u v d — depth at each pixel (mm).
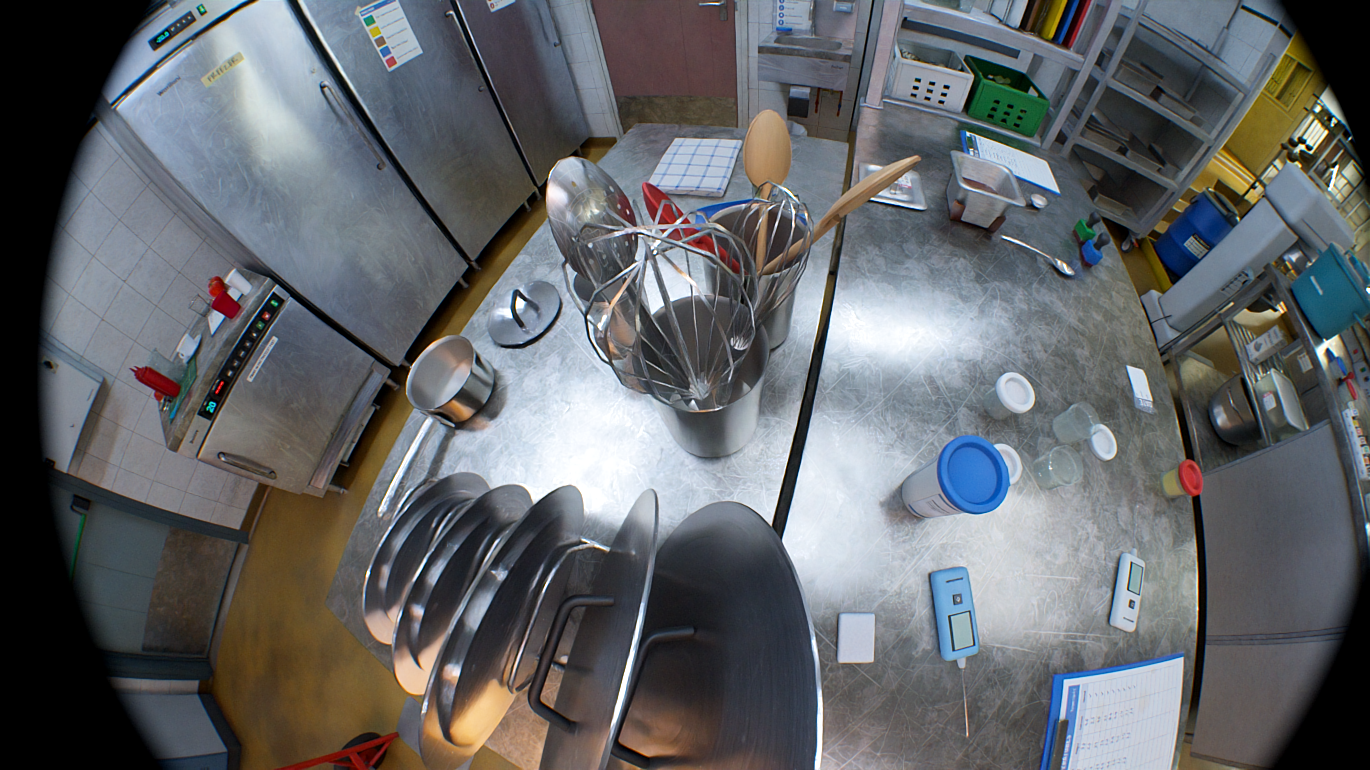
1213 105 859
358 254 1157
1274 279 574
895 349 549
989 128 974
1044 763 243
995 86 868
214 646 827
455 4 1069
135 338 549
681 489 420
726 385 401
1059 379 502
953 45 1625
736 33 1609
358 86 875
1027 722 280
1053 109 1629
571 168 199
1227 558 654
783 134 365
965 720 299
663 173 716
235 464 741
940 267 630
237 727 633
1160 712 222
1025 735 272
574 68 1994
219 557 1013
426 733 122
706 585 248
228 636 885
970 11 797
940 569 393
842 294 607
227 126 490
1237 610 522
